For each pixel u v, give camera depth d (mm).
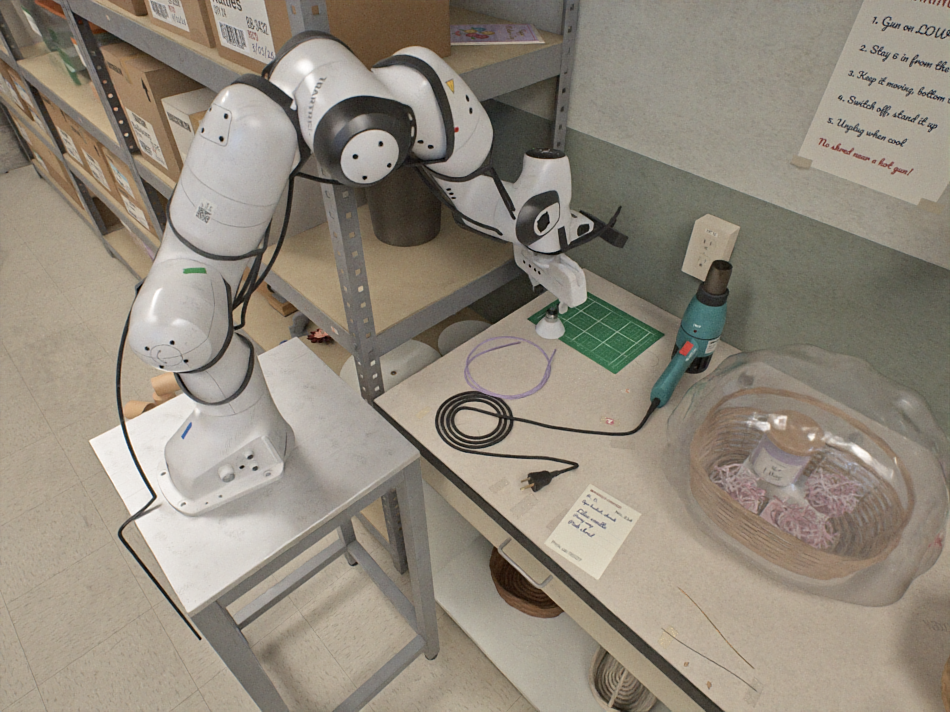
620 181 1257
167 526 914
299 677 1594
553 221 1006
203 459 911
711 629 814
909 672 775
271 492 961
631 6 1060
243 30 953
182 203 680
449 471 1010
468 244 1436
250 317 1852
